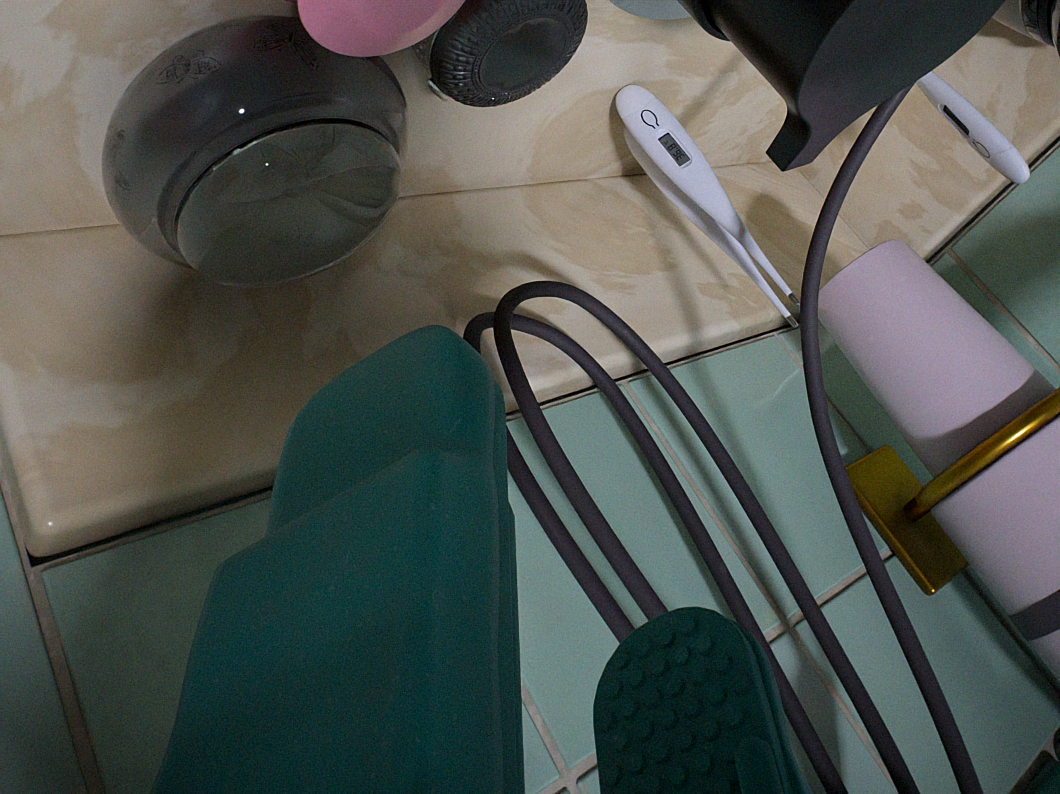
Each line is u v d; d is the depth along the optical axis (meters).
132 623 0.246
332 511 0.096
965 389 0.373
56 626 0.239
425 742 0.070
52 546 0.248
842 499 0.311
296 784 0.072
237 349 0.304
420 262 0.373
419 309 0.355
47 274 0.291
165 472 0.265
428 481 0.091
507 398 0.350
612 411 0.384
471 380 0.112
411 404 0.109
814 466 0.420
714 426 0.407
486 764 0.074
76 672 0.233
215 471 0.273
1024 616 0.351
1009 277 0.524
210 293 0.315
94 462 0.258
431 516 0.088
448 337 0.117
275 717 0.079
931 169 0.536
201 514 0.276
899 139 0.548
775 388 0.446
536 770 0.269
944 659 0.375
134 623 0.247
